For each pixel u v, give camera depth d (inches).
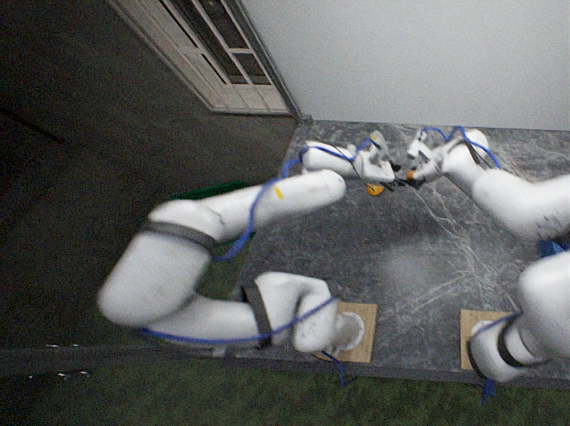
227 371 60.41
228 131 57.67
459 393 58.49
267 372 60.32
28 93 50.21
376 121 49.46
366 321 32.86
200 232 14.25
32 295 56.83
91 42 40.55
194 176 75.53
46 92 49.81
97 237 67.69
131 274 12.49
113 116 54.89
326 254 37.59
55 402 57.67
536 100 43.10
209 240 14.55
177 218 13.73
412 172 31.31
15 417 55.07
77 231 63.77
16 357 15.83
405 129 48.90
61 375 55.90
